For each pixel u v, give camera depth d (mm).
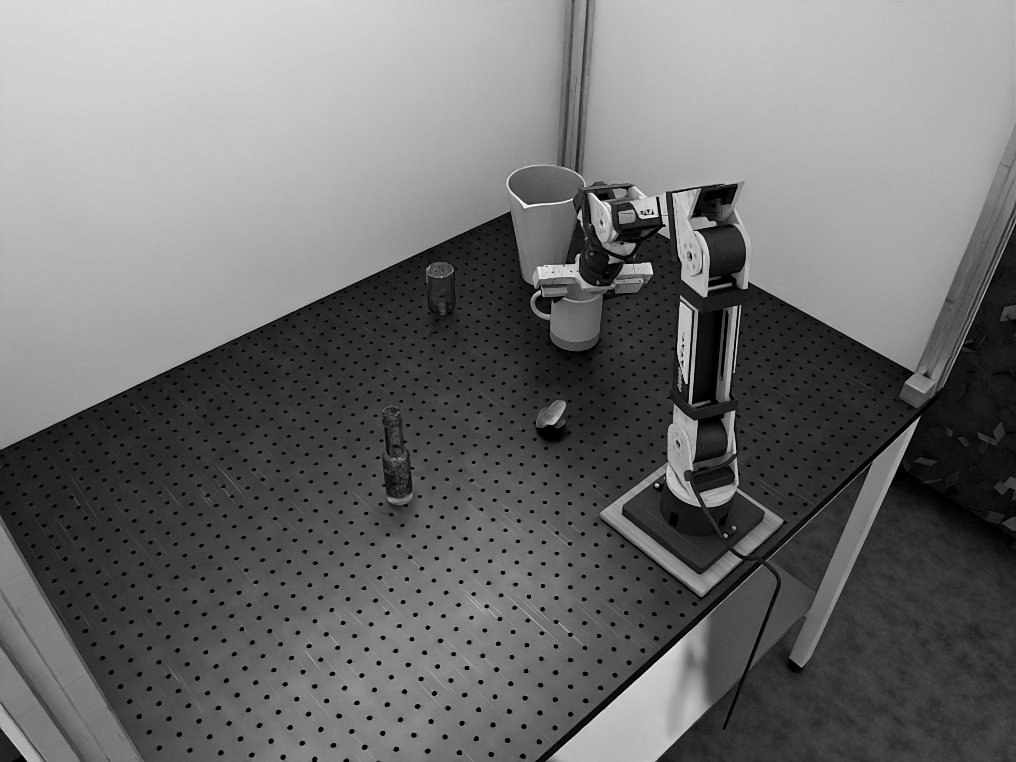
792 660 2008
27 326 1241
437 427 1364
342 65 1383
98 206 1225
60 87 1107
